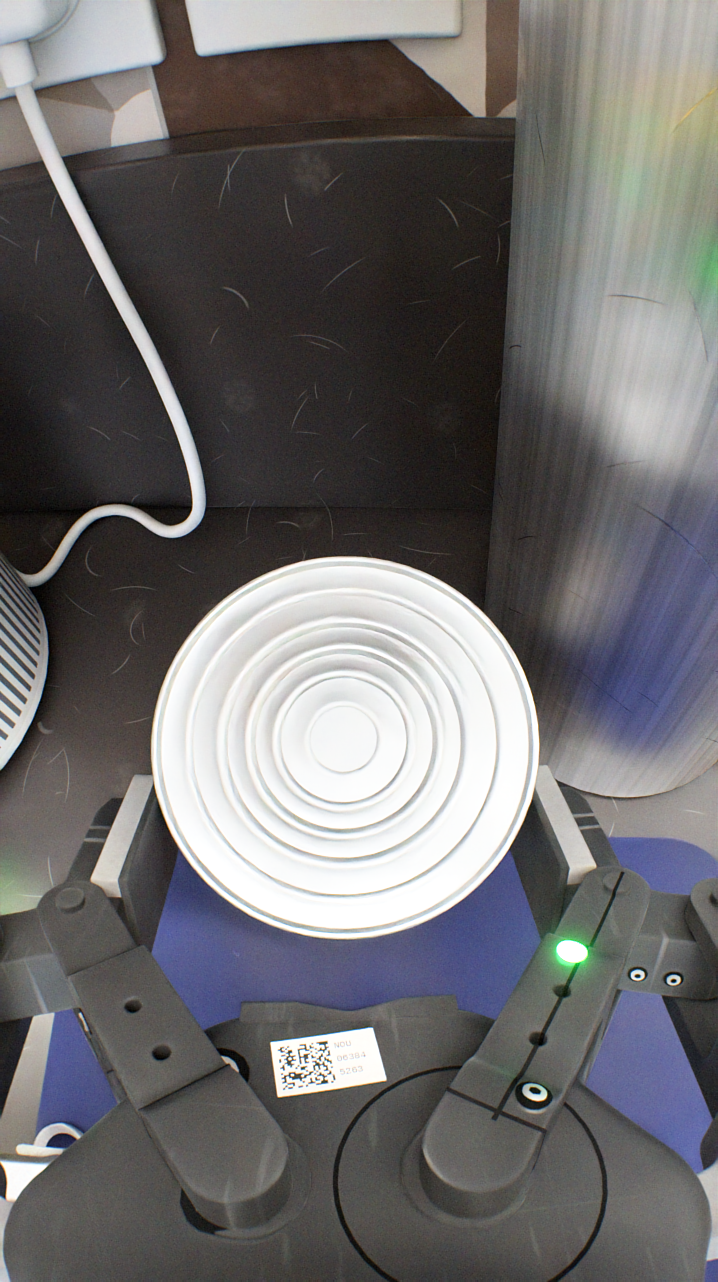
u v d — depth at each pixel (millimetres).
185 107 202
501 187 206
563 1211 64
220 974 237
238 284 244
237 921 247
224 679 151
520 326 144
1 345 269
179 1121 67
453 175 204
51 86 192
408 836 141
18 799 279
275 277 241
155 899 134
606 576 163
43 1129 203
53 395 293
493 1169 63
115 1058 76
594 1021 83
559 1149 72
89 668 311
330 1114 77
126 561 342
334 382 283
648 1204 64
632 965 113
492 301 244
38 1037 228
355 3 166
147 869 130
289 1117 76
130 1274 56
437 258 231
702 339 103
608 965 92
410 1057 85
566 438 144
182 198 214
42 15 150
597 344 120
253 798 143
